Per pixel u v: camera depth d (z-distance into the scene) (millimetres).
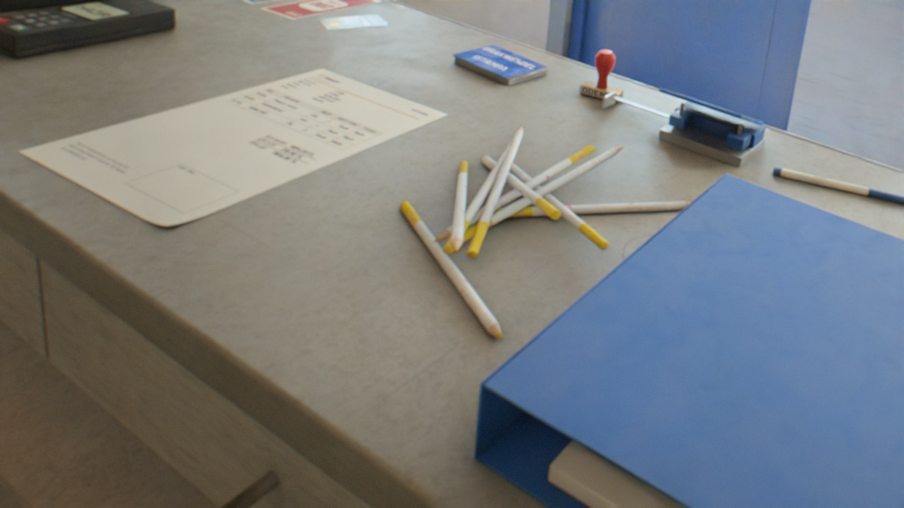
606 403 390
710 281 509
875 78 2102
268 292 504
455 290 536
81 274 520
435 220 618
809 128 2221
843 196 776
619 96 930
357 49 972
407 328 491
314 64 901
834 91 2165
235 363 443
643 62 2646
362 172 675
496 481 392
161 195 592
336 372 446
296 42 963
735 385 417
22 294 631
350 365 453
